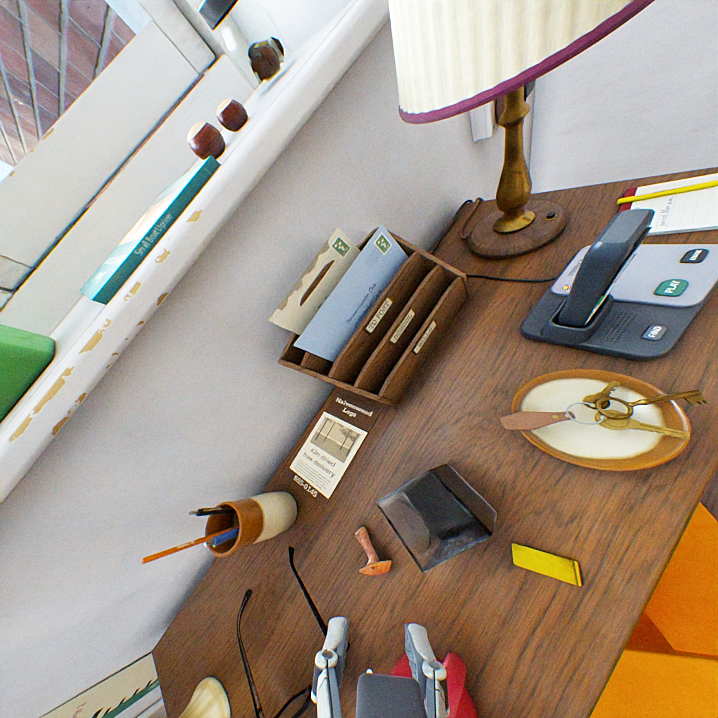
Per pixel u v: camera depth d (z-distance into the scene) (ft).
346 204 1.078
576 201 1.213
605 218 1.109
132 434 0.866
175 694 1.154
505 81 0.577
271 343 1.110
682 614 1.953
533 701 0.662
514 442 0.924
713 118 1.587
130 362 0.774
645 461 0.689
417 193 1.364
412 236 1.493
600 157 2.003
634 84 1.574
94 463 0.822
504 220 1.215
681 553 2.073
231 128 0.837
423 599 0.862
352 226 1.150
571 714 0.626
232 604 1.204
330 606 0.993
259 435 1.300
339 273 0.988
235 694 1.028
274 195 0.861
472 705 0.699
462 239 1.452
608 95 1.661
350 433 1.279
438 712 0.344
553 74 1.662
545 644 0.692
